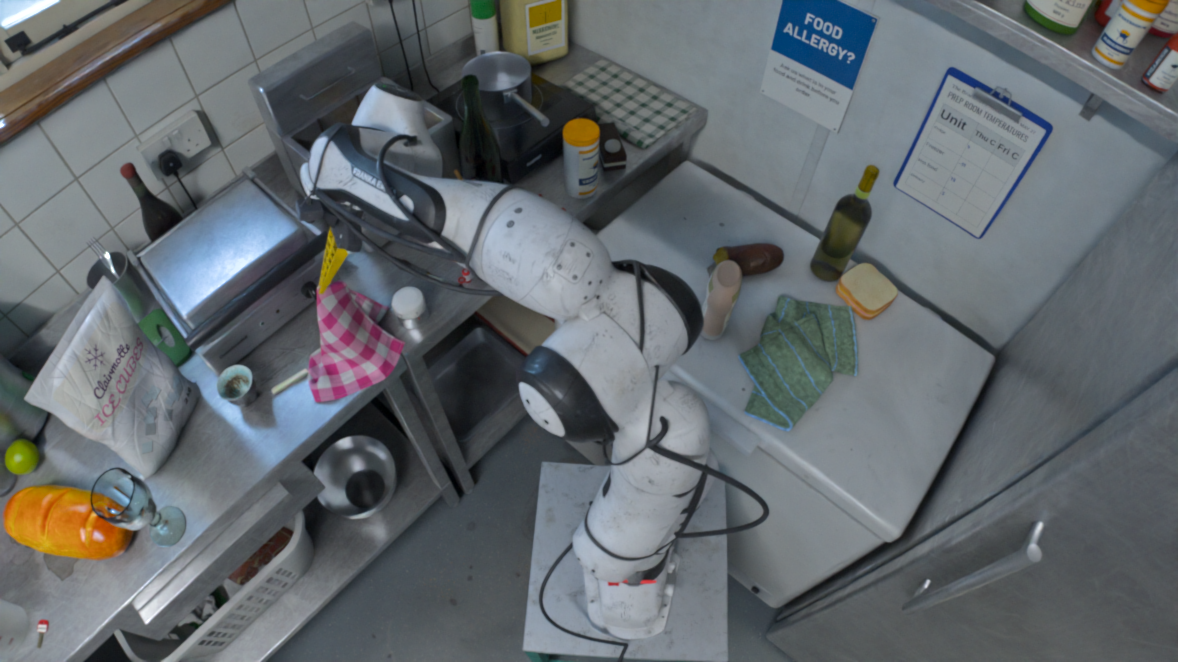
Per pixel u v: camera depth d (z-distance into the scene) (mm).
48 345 1155
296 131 1221
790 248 1383
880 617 1107
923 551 896
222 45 1151
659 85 1617
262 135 1366
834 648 1373
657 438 625
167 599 955
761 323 1274
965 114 1082
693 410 653
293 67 1150
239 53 1193
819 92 1303
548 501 1246
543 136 1403
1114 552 590
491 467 2000
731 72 1444
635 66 1644
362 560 1637
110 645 1356
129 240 1231
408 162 781
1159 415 462
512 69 1475
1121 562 589
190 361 1157
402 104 805
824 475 1101
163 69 1077
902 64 1131
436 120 1255
